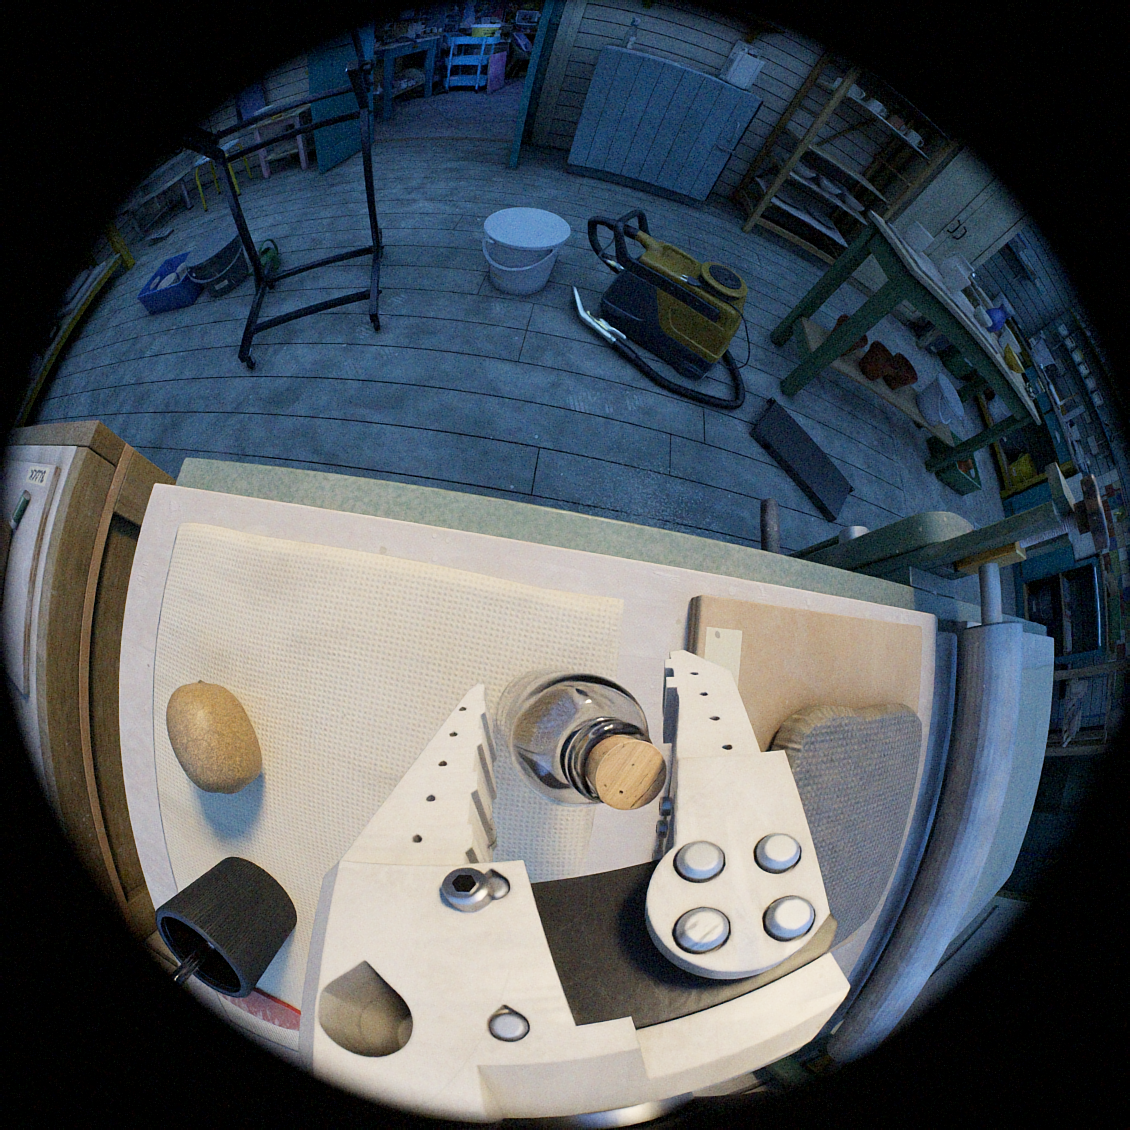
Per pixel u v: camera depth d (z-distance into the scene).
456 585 0.173
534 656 0.174
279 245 1.128
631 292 1.095
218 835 0.118
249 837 0.124
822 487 1.276
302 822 0.135
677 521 1.166
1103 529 0.086
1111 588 0.835
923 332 1.949
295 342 1.052
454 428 1.095
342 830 0.139
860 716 0.168
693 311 1.045
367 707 0.156
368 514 0.195
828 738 0.161
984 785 0.150
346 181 1.293
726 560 0.229
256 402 0.985
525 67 2.247
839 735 0.162
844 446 1.420
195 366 0.951
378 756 0.152
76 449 0.166
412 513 0.200
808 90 0.757
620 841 0.165
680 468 1.208
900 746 0.170
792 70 0.667
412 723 0.158
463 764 0.072
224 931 0.064
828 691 0.190
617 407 1.212
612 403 1.212
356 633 0.160
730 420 1.298
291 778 0.139
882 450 1.492
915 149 0.670
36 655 0.115
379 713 0.156
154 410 0.881
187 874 0.101
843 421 1.458
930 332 1.801
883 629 0.208
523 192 1.435
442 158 1.446
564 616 0.181
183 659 0.136
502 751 0.163
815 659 0.192
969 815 0.150
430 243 1.248
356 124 1.159
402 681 0.161
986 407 1.964
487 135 1.597
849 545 0.346
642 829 0.168
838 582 0.245
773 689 0.184
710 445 1.257
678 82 0.842
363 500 0.196
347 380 1.062
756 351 1.425
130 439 0.836
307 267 1.025
